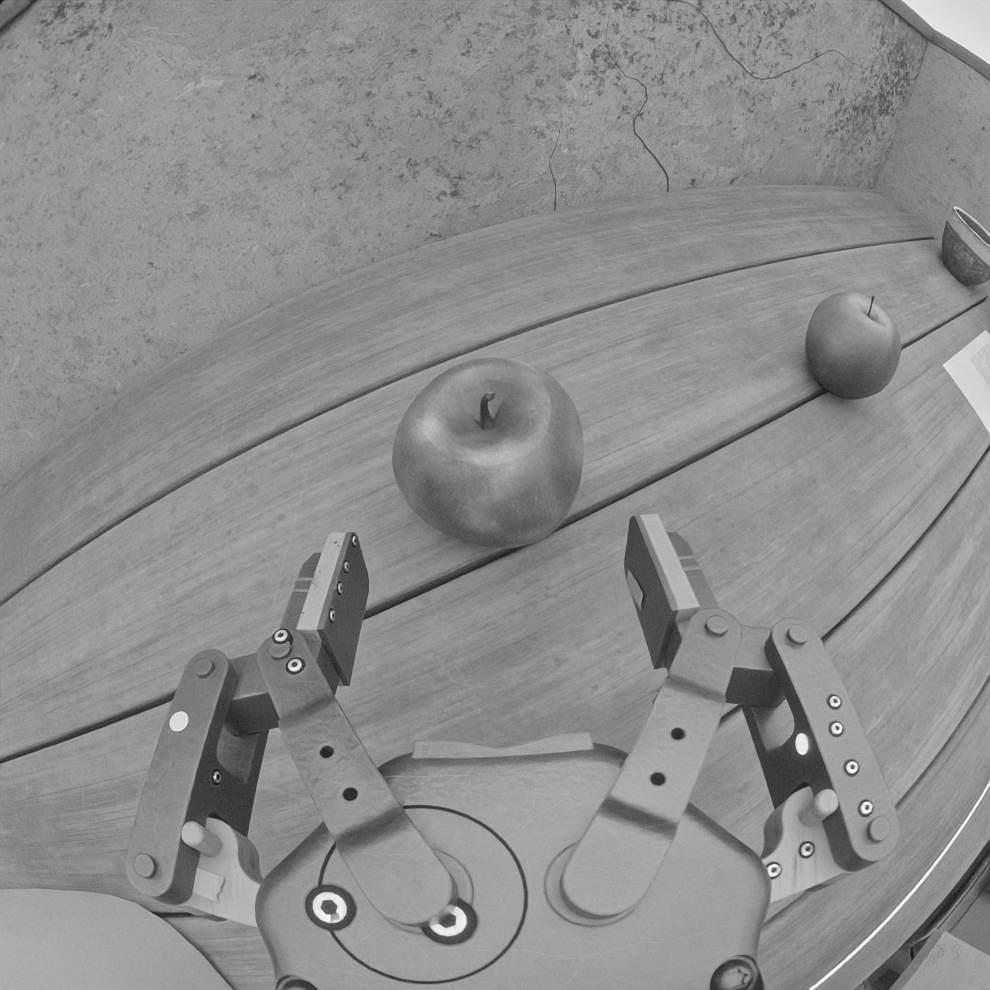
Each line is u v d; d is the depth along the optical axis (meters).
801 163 0.371
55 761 0.149
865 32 0.185
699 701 0.073
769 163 0.363
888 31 0.173
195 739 0.071
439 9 0.162
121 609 0.190
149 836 0.052
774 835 0.062
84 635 0.183
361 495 0.214
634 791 0.061
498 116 0.248
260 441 0.232
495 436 0.161
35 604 0.189
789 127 0.319
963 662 0.162
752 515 0.205
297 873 0.054
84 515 0.214
